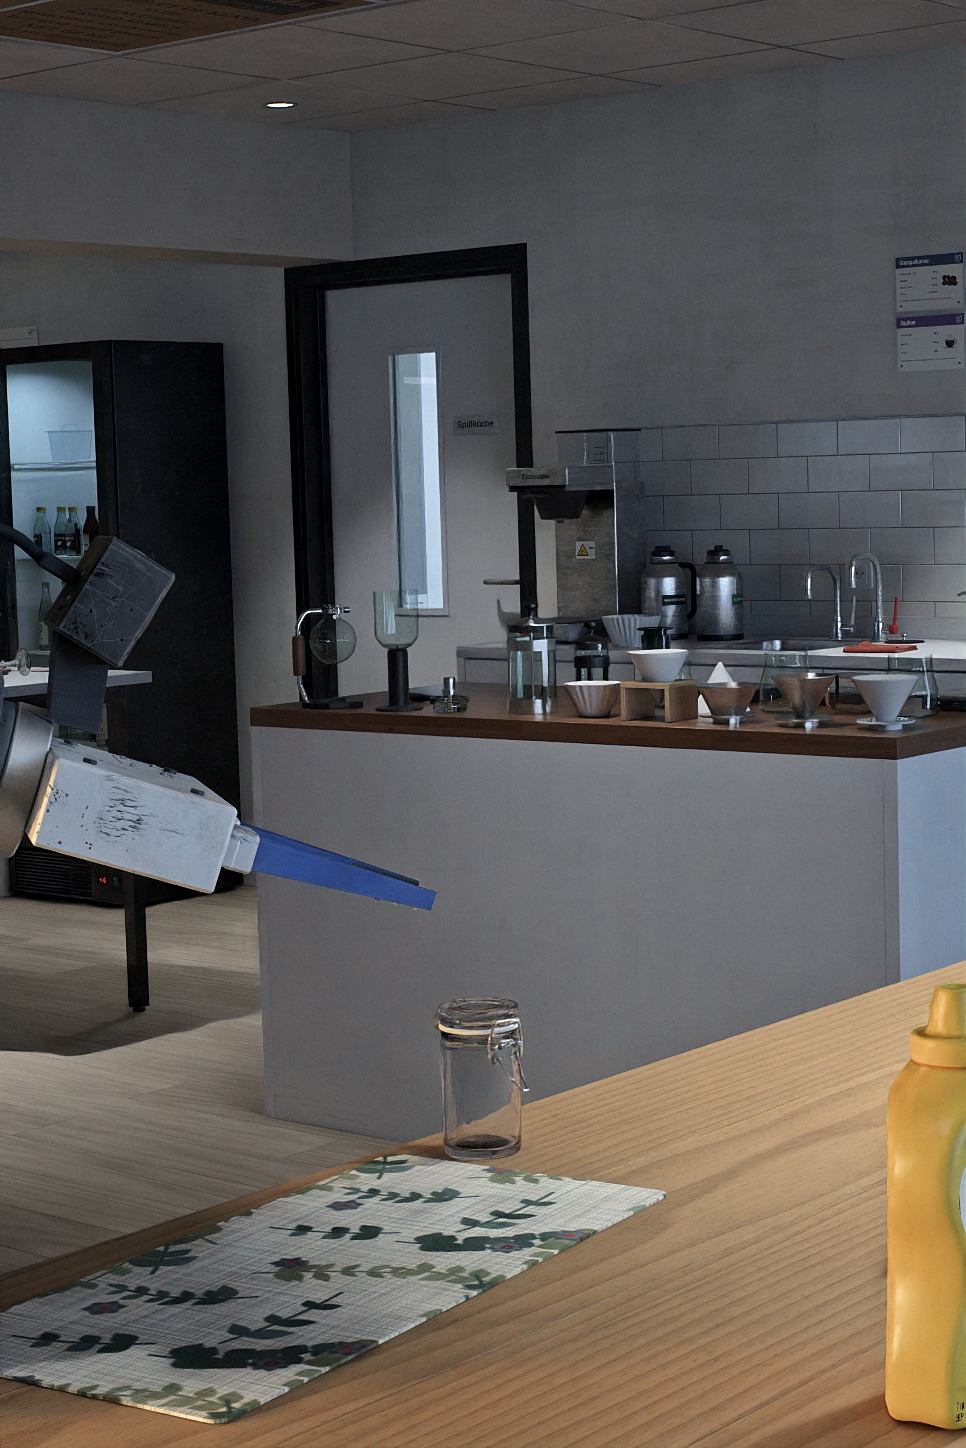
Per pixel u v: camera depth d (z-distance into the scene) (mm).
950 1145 1123
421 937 5328
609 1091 1790
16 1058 6326
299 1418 1179
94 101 7520
